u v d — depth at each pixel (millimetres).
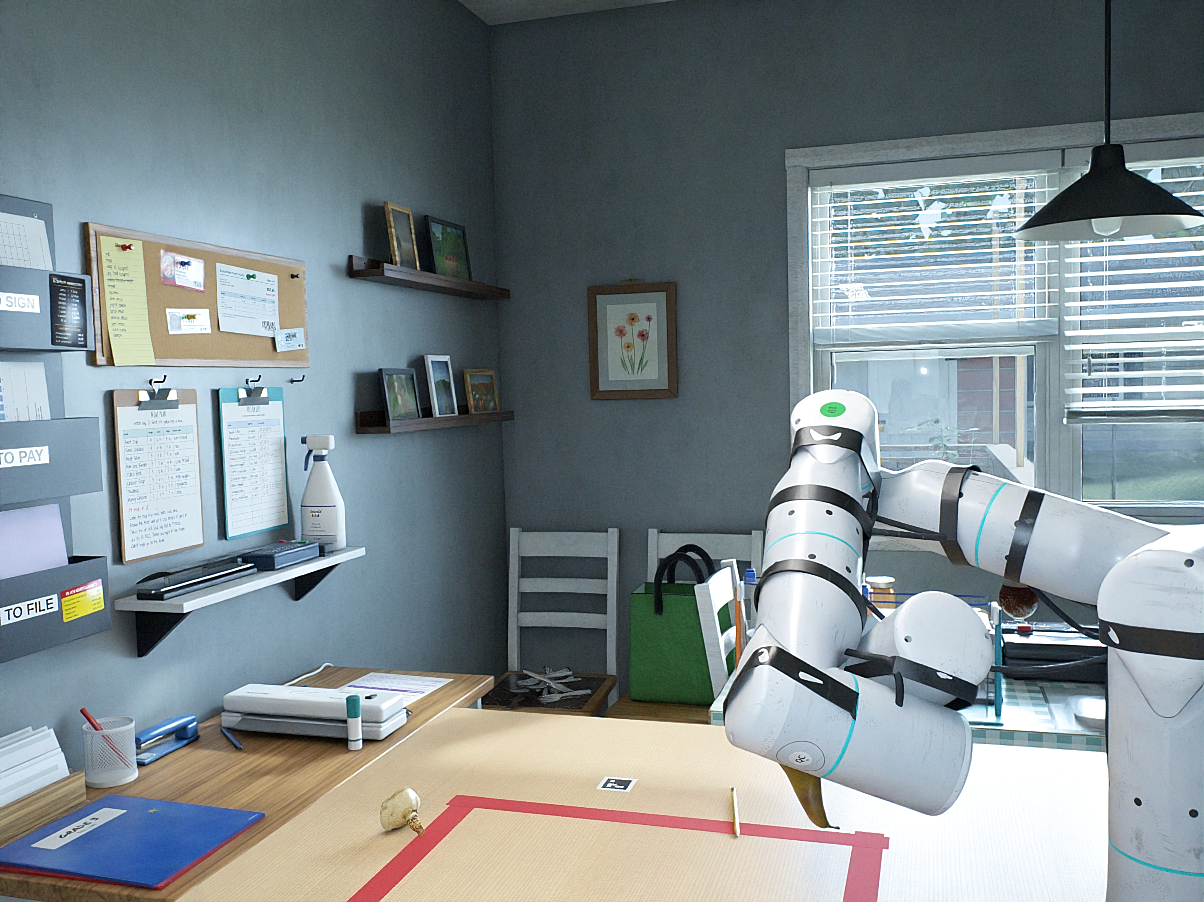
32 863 1473
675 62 3423
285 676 2424
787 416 3401
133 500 1943
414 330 3054
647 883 1271
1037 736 1960
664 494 3538
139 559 1957
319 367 2570
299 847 1398
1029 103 3129
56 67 1792
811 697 940
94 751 1864
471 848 1381
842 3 3261
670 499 3533
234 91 2257
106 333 1879
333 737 1957
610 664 3498
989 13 3143
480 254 3516
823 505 1126
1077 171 3131
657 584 3149
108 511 1900
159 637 1950
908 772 940
